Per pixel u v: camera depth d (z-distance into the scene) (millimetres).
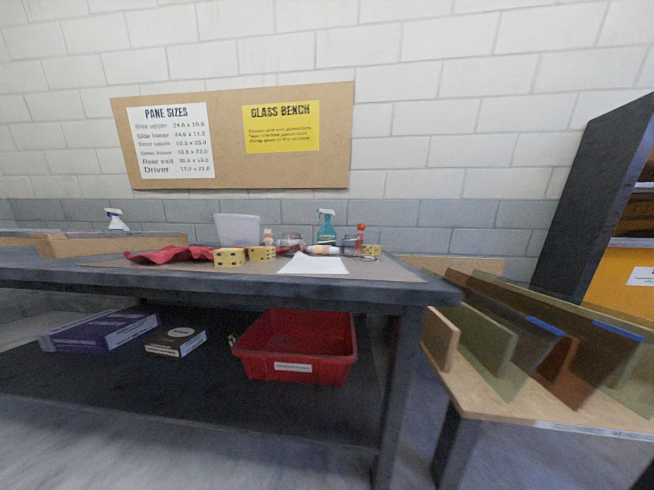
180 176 993
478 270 926
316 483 478
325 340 848
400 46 760
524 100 758
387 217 944
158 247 675
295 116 853
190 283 306
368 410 524
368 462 523
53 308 1409
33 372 634
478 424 392
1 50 950
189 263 405
